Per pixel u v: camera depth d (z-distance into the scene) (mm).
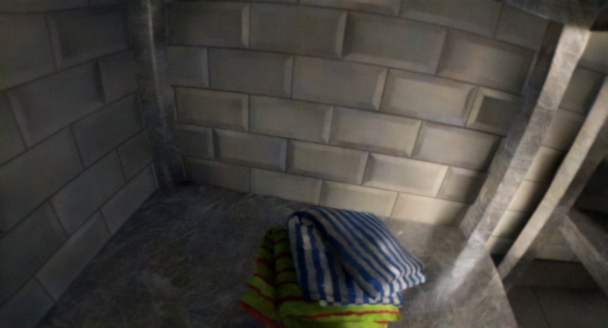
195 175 589
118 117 418
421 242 459
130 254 378
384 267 336
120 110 419
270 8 391
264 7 392
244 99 478
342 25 389
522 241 478
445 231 487
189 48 443
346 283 325
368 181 523
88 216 379
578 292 570
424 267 401
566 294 566
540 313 525
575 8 250
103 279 333
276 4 387
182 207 480
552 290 580
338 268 343
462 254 439
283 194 574
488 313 341
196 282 356
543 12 260
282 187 565
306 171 534
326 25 392
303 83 446
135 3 342
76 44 301
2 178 231
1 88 216
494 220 433
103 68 361
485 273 404
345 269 336
